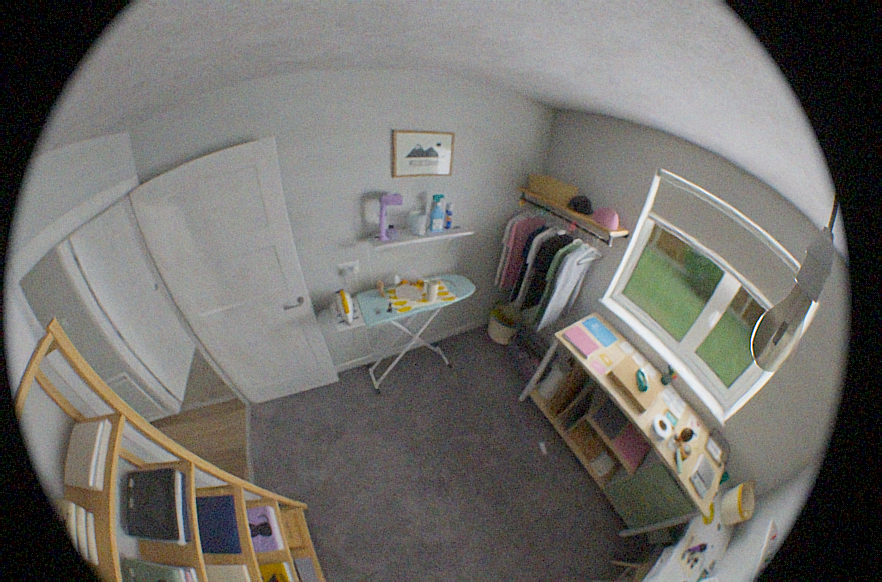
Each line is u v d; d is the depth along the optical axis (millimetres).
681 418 917
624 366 1220
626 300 1575
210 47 240
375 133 1160
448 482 1512
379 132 1165
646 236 1284
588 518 1174
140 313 1249
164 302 1681
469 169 1555
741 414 566
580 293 1847
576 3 178
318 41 473
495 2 269
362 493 1407
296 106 876
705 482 526
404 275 1749
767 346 467
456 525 1260
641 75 356
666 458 757
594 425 1329
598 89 676
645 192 1082
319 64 718
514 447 1718
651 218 1135
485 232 1986
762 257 443
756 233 443
